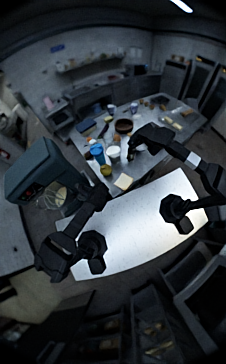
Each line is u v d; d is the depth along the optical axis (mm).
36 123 2940
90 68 1406
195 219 508
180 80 1291
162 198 594
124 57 1352
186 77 1177
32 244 1335
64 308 640
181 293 429
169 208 505
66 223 602
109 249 518
